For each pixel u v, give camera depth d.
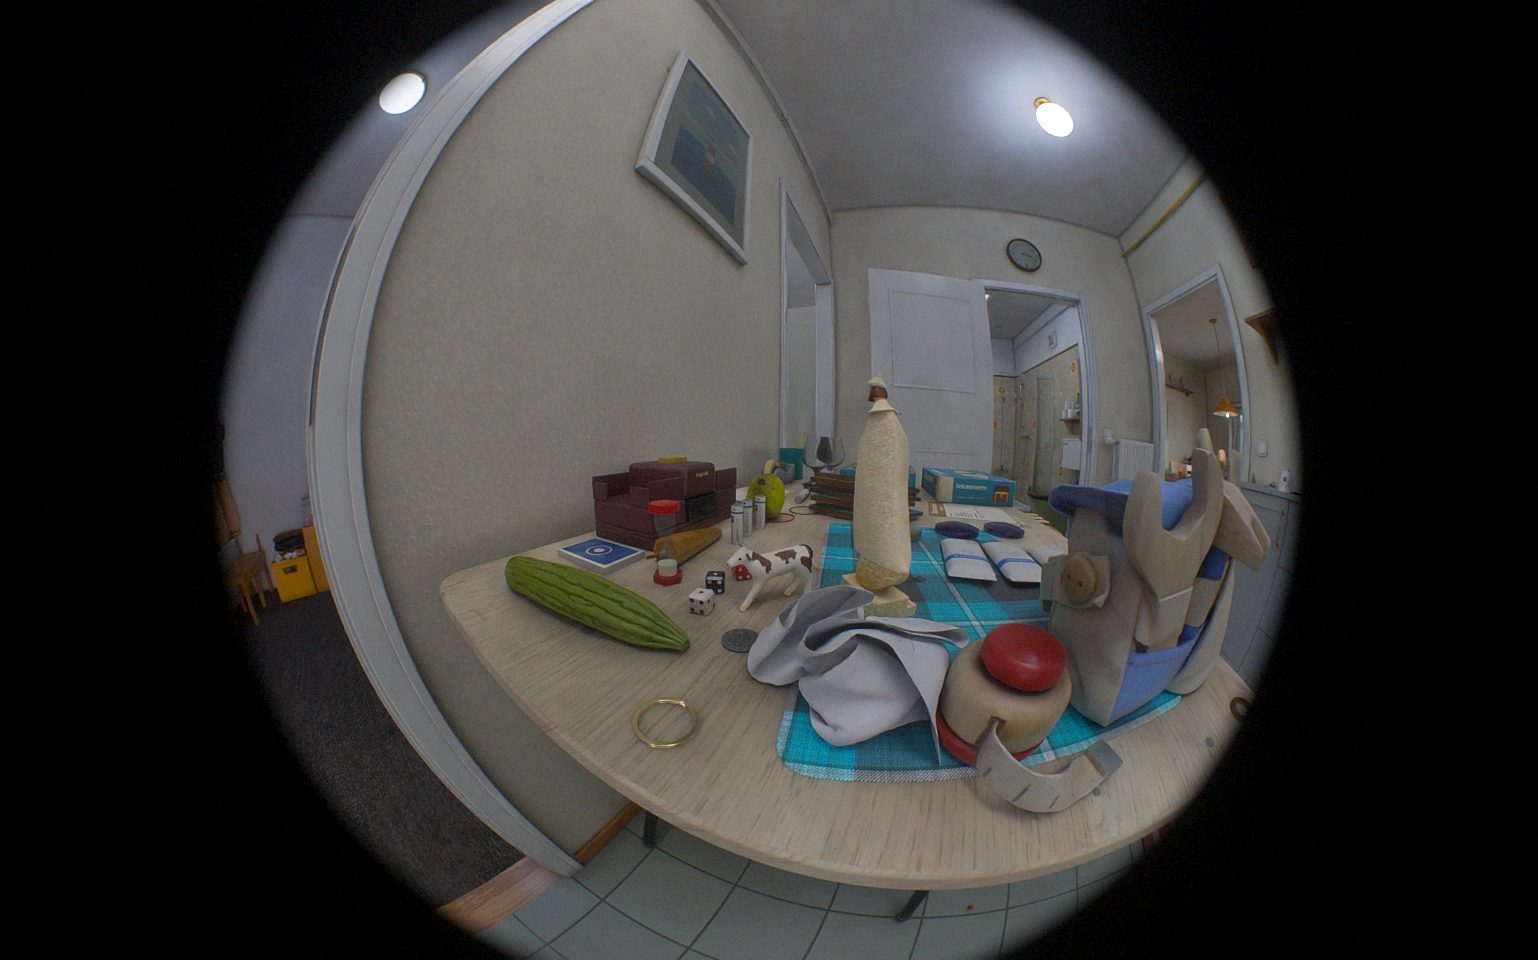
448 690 0.196
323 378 0.082
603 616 0.167
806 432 2.485
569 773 0.324
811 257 1.637
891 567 0.193
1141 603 0.060
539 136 0.195
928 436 1.766
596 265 0.372
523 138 0.177
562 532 0.381
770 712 0.127
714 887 0.259
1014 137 0.665
